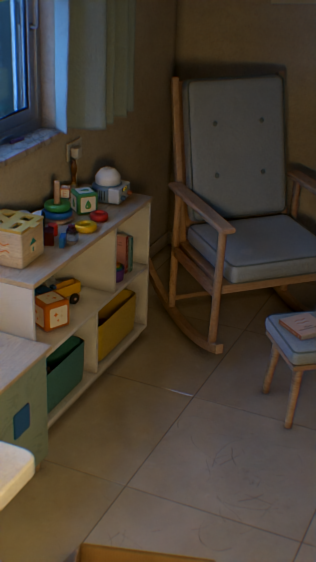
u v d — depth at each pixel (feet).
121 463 10.025
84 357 11.337
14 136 10.831
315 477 9.910
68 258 9.924
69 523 9.107
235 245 11.933
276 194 12.886
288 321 10.720
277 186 12.867
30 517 9.169
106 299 11.194
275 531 9.098
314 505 9.482
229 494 9.600
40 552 8.719
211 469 9.979
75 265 11.451
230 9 13.642
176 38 14.185
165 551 8.787
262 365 12.047
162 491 9.609
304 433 10.659
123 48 11.199
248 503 9.477
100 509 9.315
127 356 12.146
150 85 13.653
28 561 8.604
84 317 10.746
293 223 12.715
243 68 13.918
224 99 12.327
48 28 10.807
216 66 14.088
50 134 11.077
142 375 11.719
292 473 9.961
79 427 10.621
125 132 13.176
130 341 12.186
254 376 11.786
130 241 11.751
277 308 13.576
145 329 12.847
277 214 13.069
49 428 10.583
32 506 9.323
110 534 8.980
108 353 11.775
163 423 10.752
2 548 8.752
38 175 11.097
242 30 13.691
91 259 11.309
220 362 12.082
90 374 11.340
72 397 10.852
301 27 13.301
